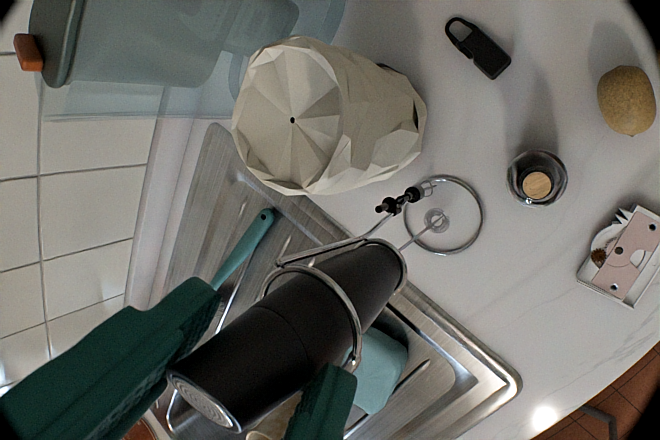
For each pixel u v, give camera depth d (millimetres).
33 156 350
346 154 187
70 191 417
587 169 239
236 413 83
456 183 296
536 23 237
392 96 211
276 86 208
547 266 269
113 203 487
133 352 71
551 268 267
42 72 191
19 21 254
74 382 59
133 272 598
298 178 208
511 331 295
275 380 94
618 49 208
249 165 225
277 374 94
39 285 462
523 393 298
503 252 287
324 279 119
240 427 85
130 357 70
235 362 89
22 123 319
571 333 266
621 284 230
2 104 289
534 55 243
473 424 329
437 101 294
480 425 329
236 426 86
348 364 119
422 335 348
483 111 274
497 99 266
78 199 434
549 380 282
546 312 275
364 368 364
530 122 255
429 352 352
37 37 191
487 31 258
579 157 240
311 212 394
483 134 278
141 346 74
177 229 571
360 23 318
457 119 287
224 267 473
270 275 134
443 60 283
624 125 191
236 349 92
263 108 216
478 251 300
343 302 116
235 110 222
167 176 517
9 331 457
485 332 310
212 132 465
